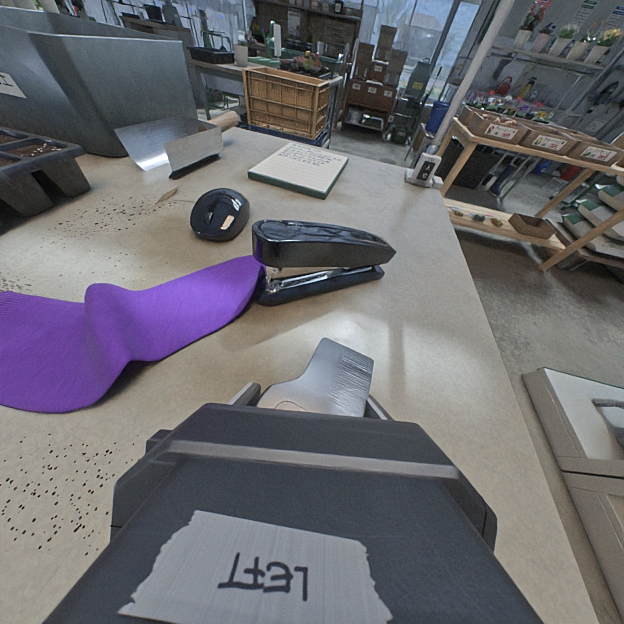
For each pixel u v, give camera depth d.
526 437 0.157
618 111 3.282
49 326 0.158
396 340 0.195
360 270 0.230
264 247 0.146
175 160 0.308
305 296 0.208
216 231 0.235
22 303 0.165
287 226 0.160
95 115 0.295
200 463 0.053
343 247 0.177
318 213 0.319
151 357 0.149
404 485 0.053
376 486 0.052
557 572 0.115
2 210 0.222
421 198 0.406
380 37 3.264
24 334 0.152
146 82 0.346
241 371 0.159
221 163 0.383
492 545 0.058
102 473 0.115
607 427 0.866
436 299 0.237
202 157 0.352
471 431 0.155
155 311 0.177
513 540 0.121
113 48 0.290
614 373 1.193
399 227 0.326
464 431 0.154
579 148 1.151
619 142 1.339
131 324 0.157
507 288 1.547
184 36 3.285
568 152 1.192
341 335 0.190
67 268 0.196
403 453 0.062
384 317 0.210
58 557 0.097
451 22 3.059
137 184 0.301
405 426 0.077
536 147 1.189
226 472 0.051
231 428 0.065
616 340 1.362
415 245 0.300
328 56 3.540
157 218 0.259
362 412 0.124
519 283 1.606
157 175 0.325
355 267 0.212
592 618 0.107
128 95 0.325
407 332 0.202
